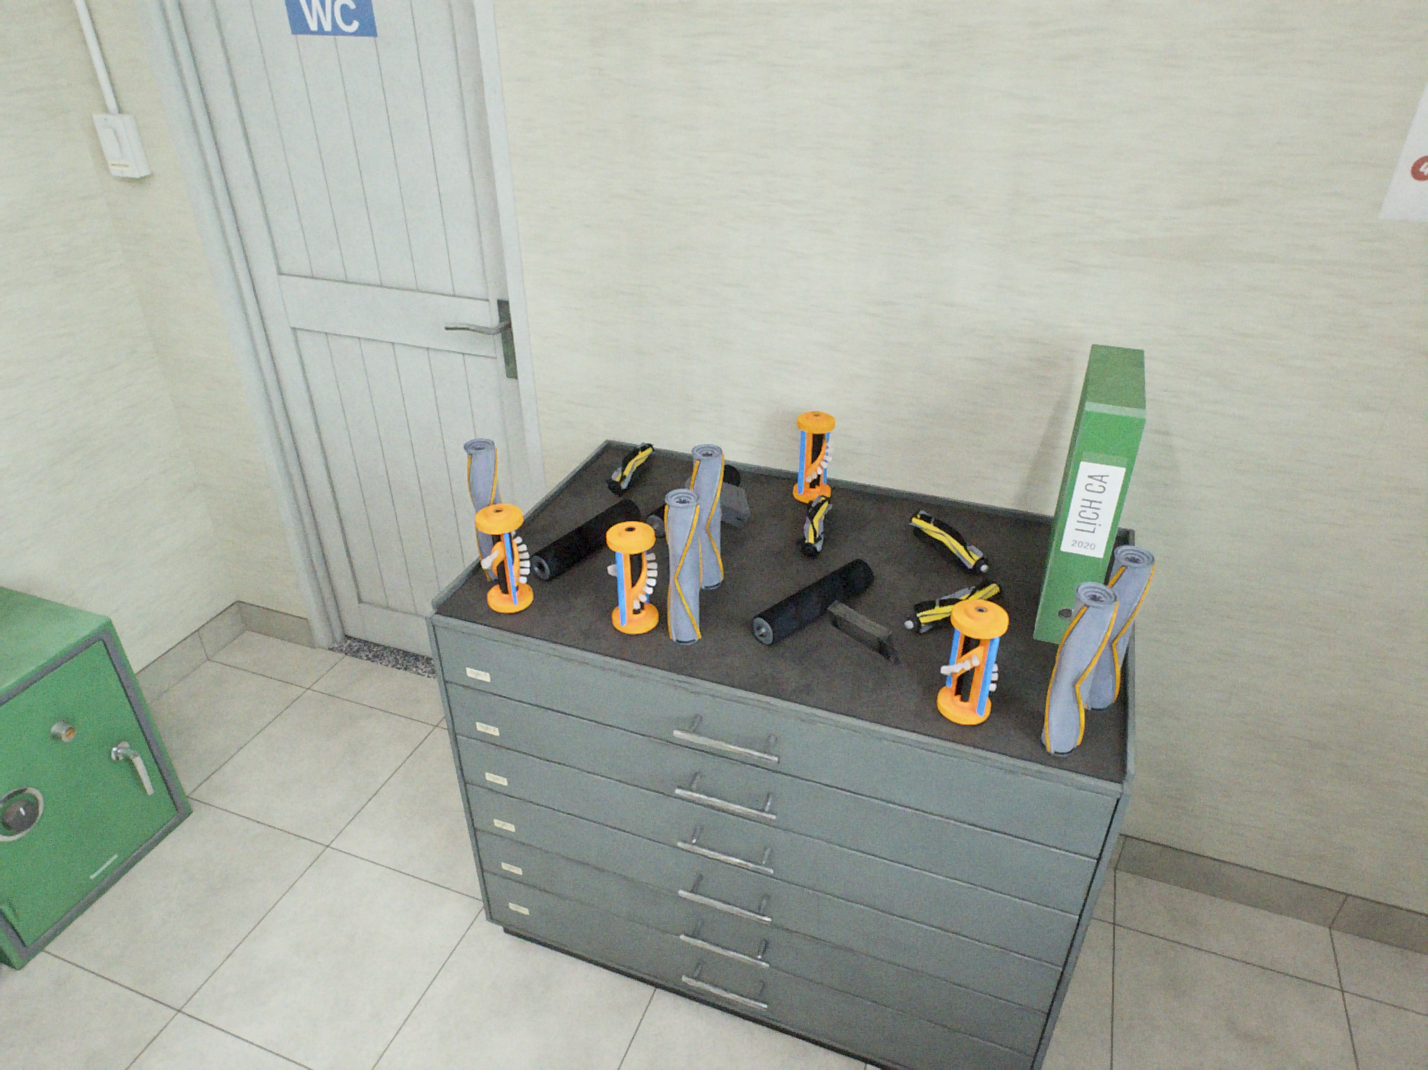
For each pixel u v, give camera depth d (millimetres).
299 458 2358
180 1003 1733
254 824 2090
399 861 2004
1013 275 1472
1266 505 1509
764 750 1253
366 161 1873
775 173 1525
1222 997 1740
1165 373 1464
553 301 1794
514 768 1524
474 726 1507
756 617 1339
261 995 1746
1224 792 1804
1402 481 1419
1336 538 1495
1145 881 1958
